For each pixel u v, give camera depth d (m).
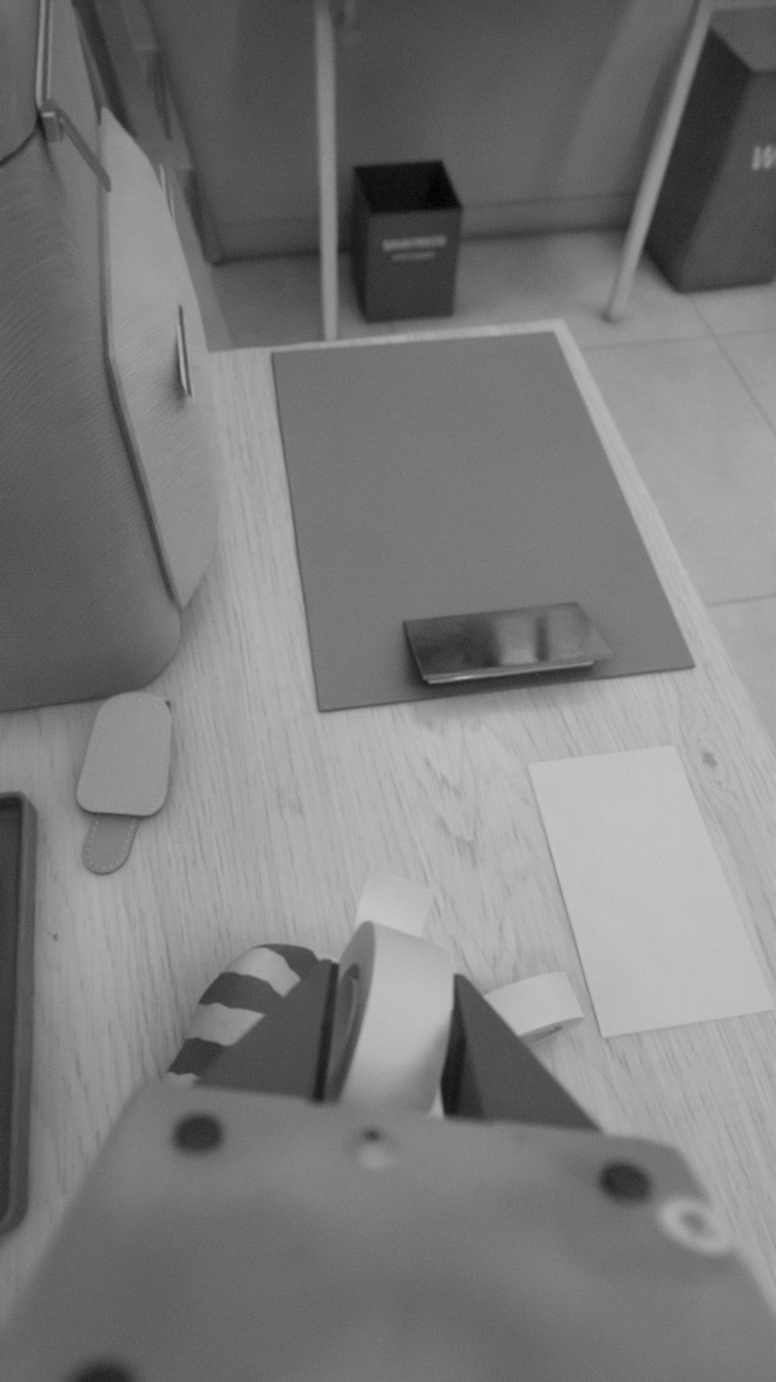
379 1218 0.096
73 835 0.441
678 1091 0.383
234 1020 0.365
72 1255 0.086
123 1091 0.377
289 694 0.490
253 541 0.552
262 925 0.418
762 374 2.072
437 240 1.989
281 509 0.568
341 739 0.476
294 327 2.122
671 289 2.252
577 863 0.439
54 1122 0.370
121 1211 0.092
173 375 0.379
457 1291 0.086
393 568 0.539
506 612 0.521
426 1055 0.179
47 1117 0.371
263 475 0.585
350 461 0.590
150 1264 0.085
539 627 0.505
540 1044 0.392
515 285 2.243
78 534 0.378
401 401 0.625
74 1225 0.090
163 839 0.441
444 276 2.069
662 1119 0.377
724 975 0.411
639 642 0.513
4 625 0.415
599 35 1.996
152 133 1.587
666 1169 0.111
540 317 2.171
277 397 0.624
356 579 0.534
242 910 0.422
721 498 1.841
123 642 0.449
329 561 0.541
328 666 0.498
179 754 0.468
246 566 0.541
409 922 0.231
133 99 1.535
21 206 0.273
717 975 0.411
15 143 0.261
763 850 0.447
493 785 0.463
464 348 0.661
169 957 0.409
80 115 0.382
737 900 0.432
